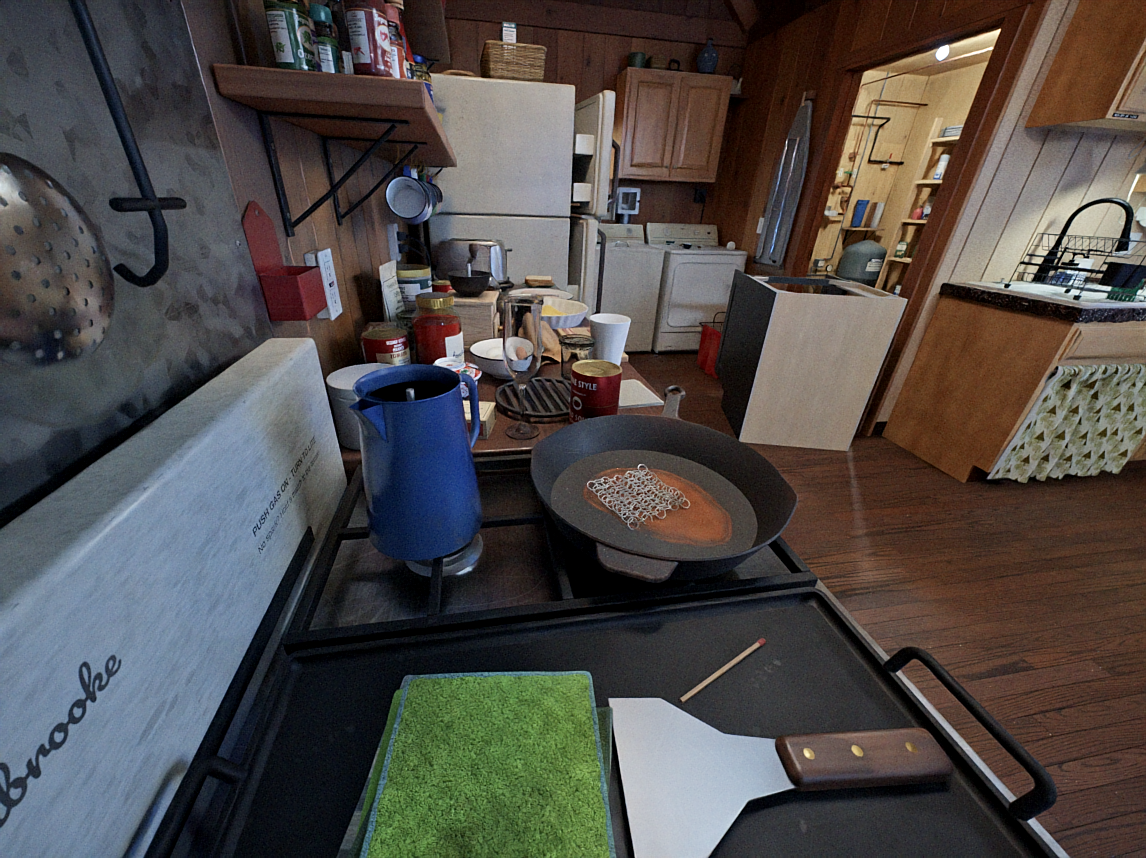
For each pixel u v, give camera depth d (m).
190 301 0.437
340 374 0.668
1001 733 0.300
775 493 0.537
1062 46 1.899
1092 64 1.811
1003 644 1.463
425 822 0.269
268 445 0.416
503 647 0.387
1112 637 1.502
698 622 0.417
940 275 2.334
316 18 0.622
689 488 0.596
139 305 0.371
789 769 0.296
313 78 0.517
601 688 0.357
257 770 0.298
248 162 0.577
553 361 1.044
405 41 0.743
